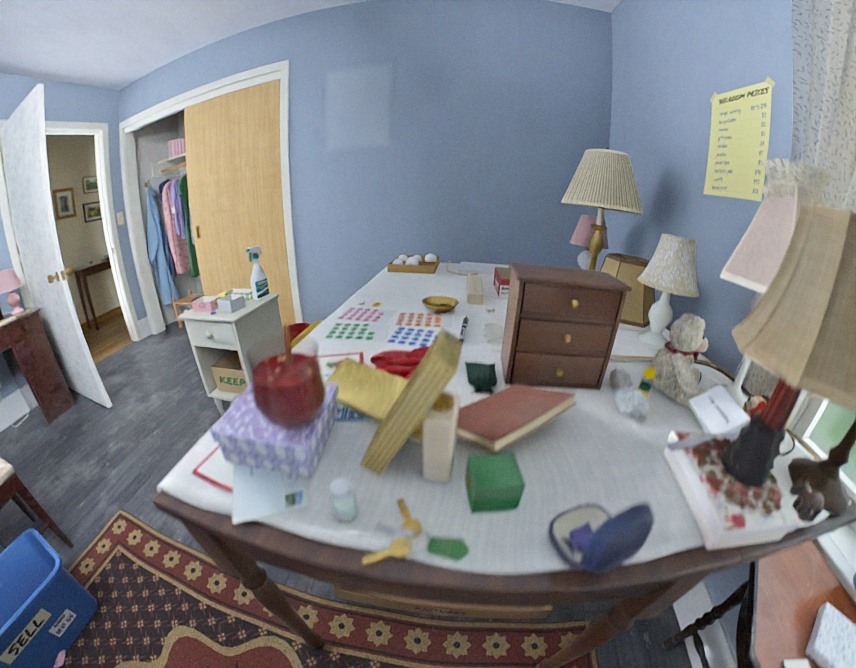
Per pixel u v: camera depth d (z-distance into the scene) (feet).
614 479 1.146
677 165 3.043
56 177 5.961
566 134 5.036
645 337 2.424
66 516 2.391
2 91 2.064
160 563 2.399
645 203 3.941
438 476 1.151
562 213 5.685
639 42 3.204
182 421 4.803
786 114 1.278
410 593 0.978
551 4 3.908
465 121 5.191
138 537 2.590
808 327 0.566
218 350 4.969
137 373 6.081
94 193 7.834
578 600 0.919
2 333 2.800
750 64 1.455
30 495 1.680
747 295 2.098
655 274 2.143
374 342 2.333
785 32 0.963
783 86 1.205
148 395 5.357
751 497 0.782
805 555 0.886
